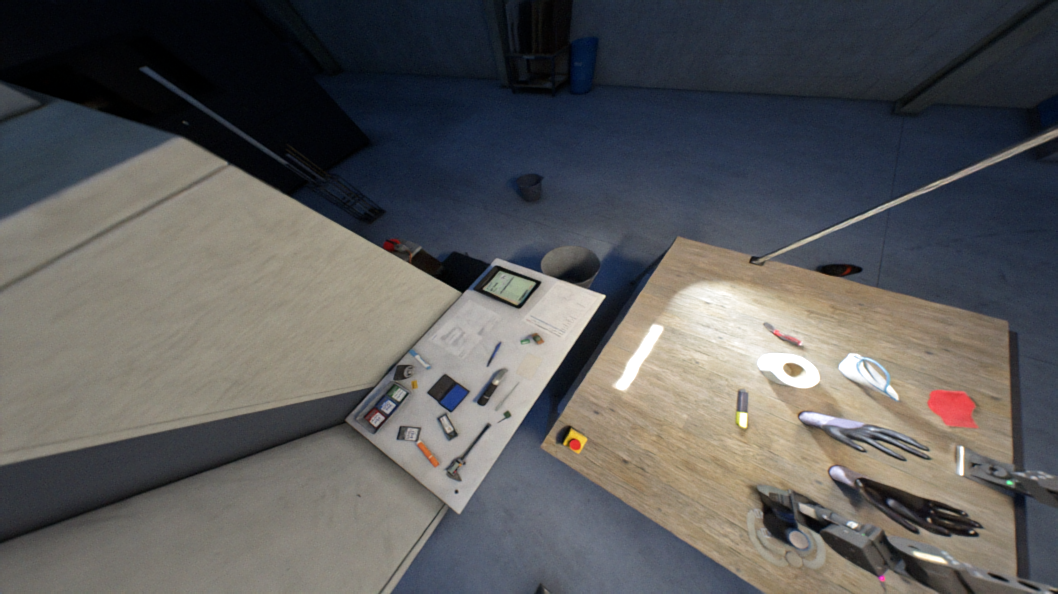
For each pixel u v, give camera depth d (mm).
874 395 730
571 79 3298
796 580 574
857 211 1877
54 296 235
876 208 615
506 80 3757
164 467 406
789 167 2202
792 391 762
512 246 2158
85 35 1665
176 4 1852
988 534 571
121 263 256
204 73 2110
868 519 607
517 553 1167
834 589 560
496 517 1244
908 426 685
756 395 769
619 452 741
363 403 772
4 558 285
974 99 2260
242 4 2073
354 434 732
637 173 2430
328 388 626
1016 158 1931
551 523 1205
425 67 4472
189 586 324
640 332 917
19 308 224
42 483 300
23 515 302
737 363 821
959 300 1470
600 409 806
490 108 3571
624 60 3107
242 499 445
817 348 813
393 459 681
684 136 2632
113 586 298
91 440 314
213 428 437
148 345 308
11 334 228
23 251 211
